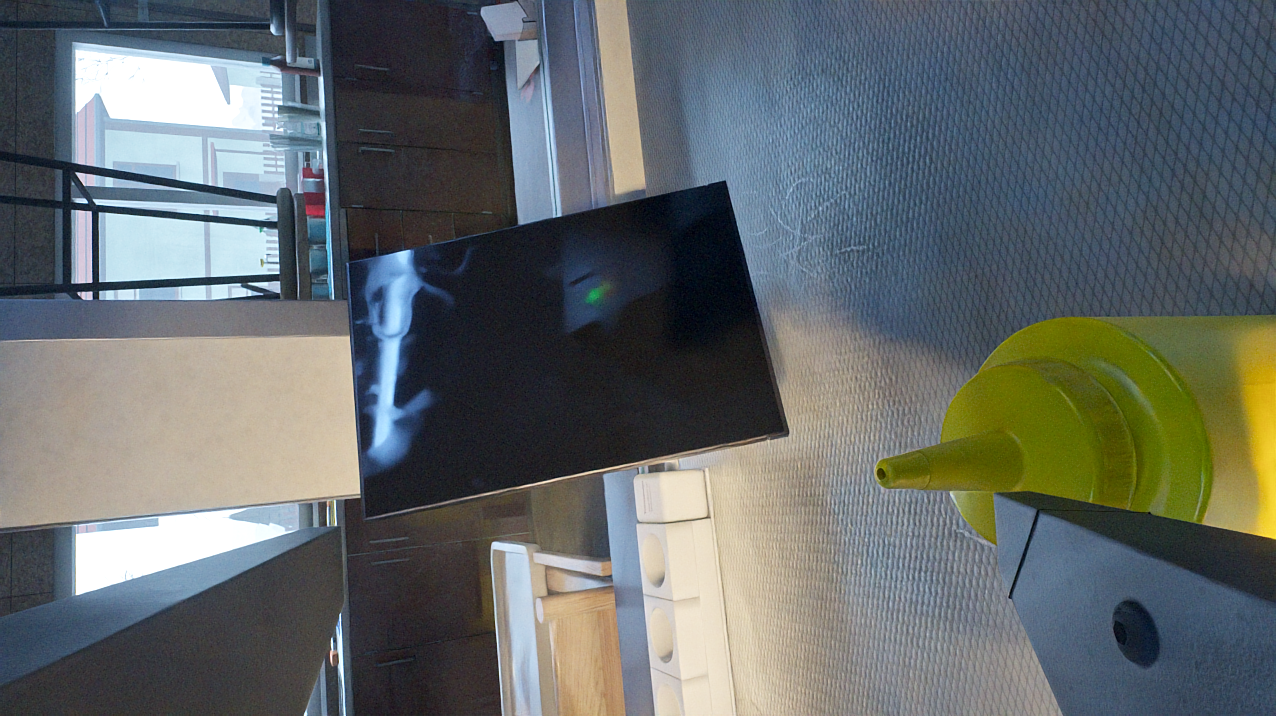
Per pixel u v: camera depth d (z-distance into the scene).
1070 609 0.090
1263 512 0.149
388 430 0.455
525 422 0.449
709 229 0.477
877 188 0.417
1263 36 0.252
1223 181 0.264
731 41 0.546
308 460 0.576
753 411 0.439
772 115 0.504
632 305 0.465
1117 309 0.299
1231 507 0.143
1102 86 0.302
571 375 0.455
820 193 0.462
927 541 0.394
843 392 0.449
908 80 0.394
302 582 0.101
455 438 0.450
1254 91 0.255
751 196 0.530
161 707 0.073
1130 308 0.295
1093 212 0.307
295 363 0.584
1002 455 0.149
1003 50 0.342
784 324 0.500
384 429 0.455
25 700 0.058
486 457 0.444
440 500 0.439
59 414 0.519
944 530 0.383
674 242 0.476
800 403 0.487
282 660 0.095
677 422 0.441
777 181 0.501
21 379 0.514
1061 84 0.317
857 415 0.439
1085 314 0.311
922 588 0.398
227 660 0.084
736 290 0.463
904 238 0.401
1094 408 0.144
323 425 0.585
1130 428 0.143
